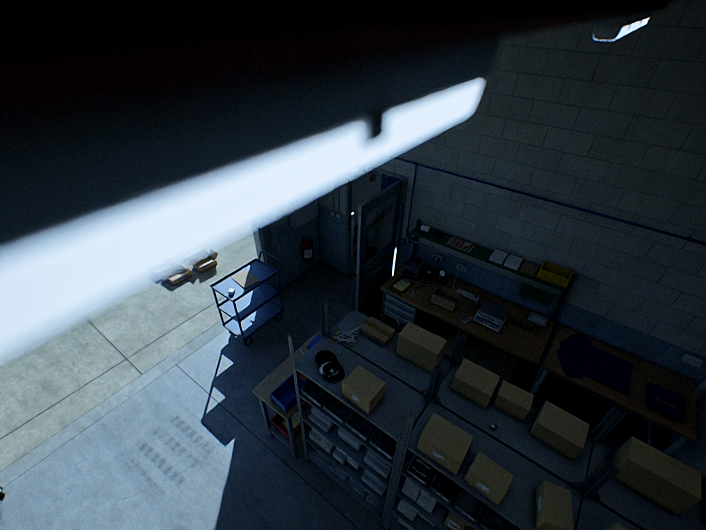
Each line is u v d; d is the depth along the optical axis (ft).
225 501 11.208
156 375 14.814
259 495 11.364
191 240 0.492
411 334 8.864
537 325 13.567
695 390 11.920
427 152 13.637
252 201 0.550
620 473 6.838
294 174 0.600
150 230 0.433
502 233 13.398
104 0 0.405
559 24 1.186
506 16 0.827
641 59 8.887
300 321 17.451
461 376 8.220
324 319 9.391
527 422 7.879
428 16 0.724
